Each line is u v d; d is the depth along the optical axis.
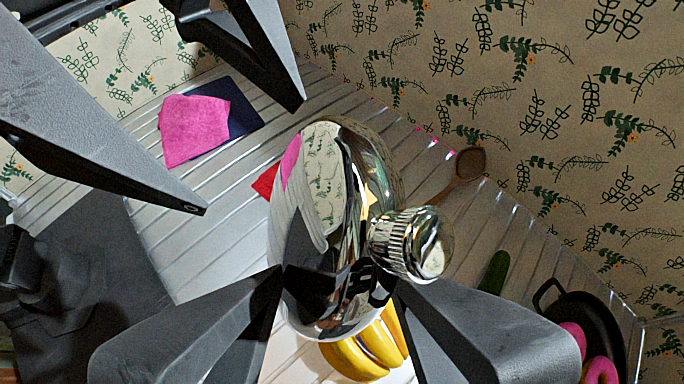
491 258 0.498
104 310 0.326
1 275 0.201
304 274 0.090
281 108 0.668
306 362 0.361
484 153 0.532
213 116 0.575
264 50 0.078
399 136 0.647
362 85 0.725
